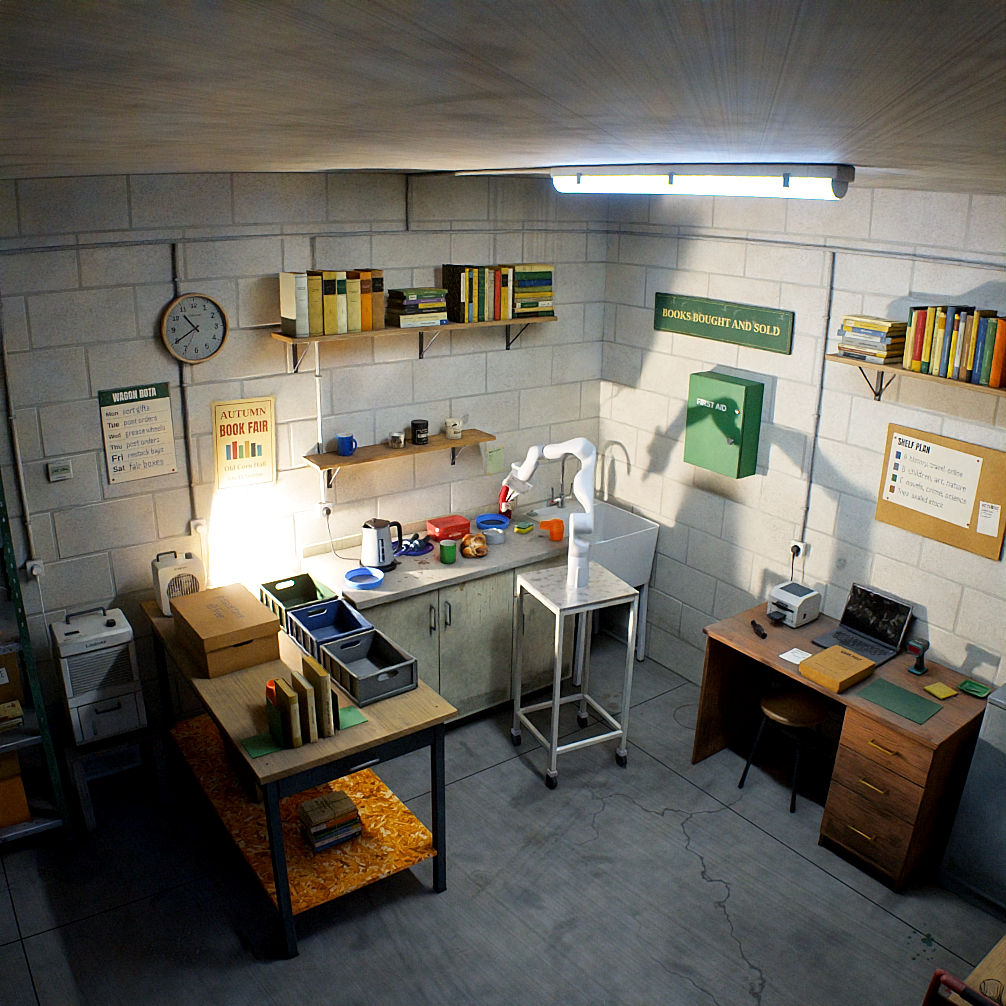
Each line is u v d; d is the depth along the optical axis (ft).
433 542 14.649
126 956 9.552
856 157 6.336
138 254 11.289
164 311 11.672
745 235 13.372
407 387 14.341
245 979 9.383
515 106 4.196
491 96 3.815
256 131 5.487
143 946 9.731
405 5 2.019
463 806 12.626
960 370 10.053
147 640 12.796
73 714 11.259
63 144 5.682
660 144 6.355
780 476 13.644
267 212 12.184
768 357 13.444
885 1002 8.966
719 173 8.284
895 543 12.089
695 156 7.545
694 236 14.151
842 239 11.956
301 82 3.322
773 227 12.904
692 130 5.112
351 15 2.122
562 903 10.741
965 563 11.203
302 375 13.197
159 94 3.482
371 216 13.146
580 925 10.370
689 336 14.735
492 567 13.716
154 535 12.463
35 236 10.445
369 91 3.642
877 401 11.974
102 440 11.662
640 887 11.004
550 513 16.473
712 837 11.928
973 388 9.878
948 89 2.783
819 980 9.364
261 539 13.510
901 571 12.070
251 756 9.032
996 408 10.502
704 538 15.245
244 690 10.312
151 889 10.675
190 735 12.893
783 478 13.601
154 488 12.285
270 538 13.598
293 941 9.690
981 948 9.595
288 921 9.568
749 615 13.229
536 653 14.918
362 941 10.057
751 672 13.839
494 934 10.224
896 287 11.394
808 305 12.650
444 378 14.713
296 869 10.250
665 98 3.684
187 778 13.006
